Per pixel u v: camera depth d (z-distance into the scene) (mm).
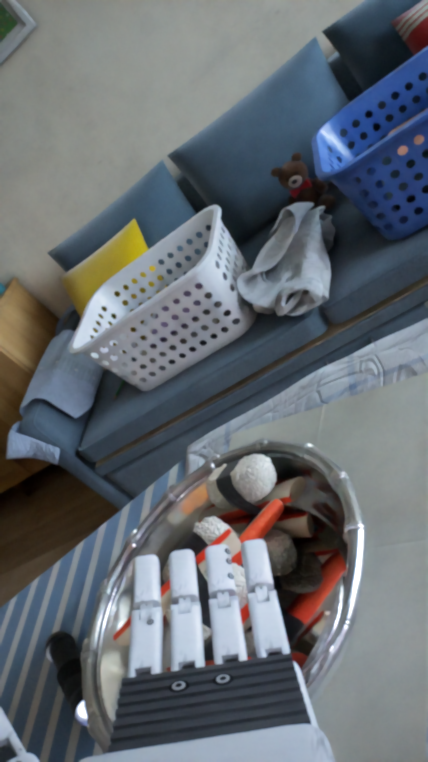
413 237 1535
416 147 1369
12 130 2264
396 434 462
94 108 2199
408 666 341
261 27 2005
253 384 1783
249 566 327
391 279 1535
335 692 358
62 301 2746
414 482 422
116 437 1953
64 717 495
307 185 1890
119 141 2272
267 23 1996
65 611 592
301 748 146
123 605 466
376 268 1557
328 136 1677
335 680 363
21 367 2467
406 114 1640
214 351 1799
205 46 2050
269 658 258
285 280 1660
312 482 428
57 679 494
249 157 1980
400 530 403
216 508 473
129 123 2228
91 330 1942
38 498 3004
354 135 1687
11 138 2284
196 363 1846
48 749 483
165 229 2173
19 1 1989
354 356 561
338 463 482
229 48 2050
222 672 255
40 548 2660
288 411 569
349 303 1586
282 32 2011
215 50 2057
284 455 442
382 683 344
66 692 473
